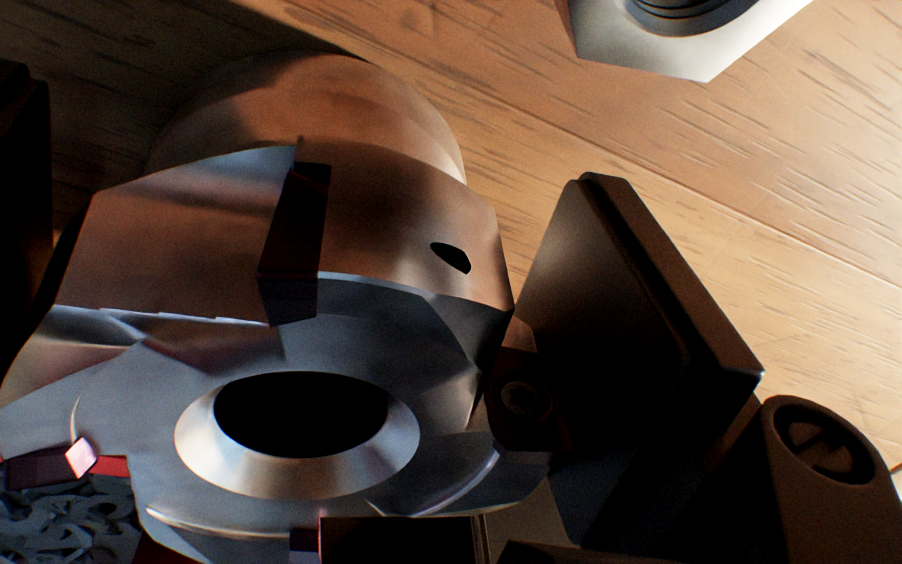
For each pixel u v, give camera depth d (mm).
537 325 100
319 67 96
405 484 94
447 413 83
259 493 92
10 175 69
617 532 80
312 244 64
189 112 94
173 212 78
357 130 90
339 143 74
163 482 87
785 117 116
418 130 98
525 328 101
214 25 95
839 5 103
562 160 117
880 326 160
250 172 83
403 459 90
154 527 94
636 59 87
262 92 91
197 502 92
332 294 64
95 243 73
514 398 93
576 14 82
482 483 94
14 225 72
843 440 69
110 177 111
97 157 108
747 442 66
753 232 134
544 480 174
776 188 127
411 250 67
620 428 77
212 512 94
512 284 138
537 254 103
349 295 64
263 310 71
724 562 68
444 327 69
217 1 93
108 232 74
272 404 98
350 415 97
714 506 67
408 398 80
